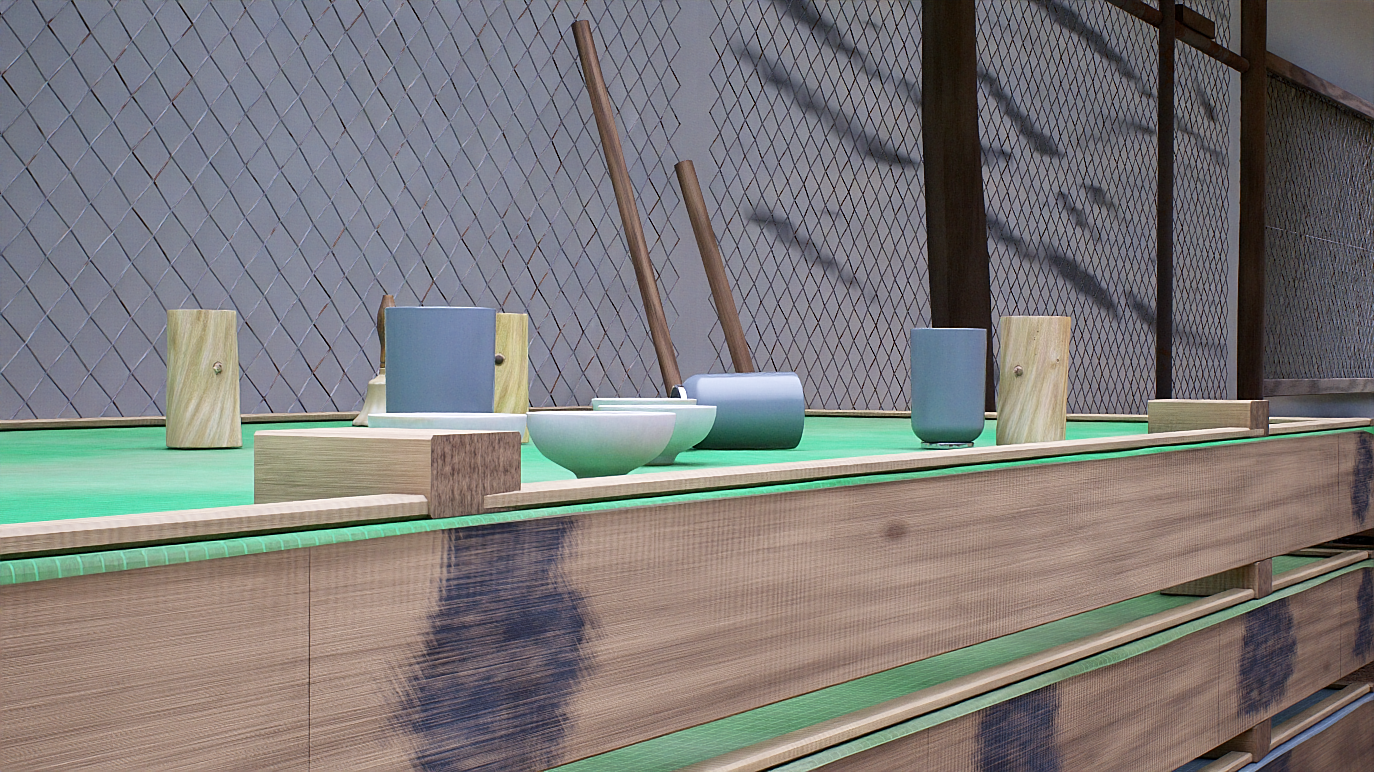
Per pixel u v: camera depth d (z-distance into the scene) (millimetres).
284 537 875
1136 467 1865
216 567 844
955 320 4720
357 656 921
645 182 3719
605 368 3627
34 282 2512
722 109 3982
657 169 3765
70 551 783
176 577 824
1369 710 2676
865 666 1377
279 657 877
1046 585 1670
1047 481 1669
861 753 1363
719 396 1836
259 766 867
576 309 3554
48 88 2528
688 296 3870
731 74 3984
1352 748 2595
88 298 2589
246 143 2836
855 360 4493
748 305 4086
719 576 1205
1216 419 2221
